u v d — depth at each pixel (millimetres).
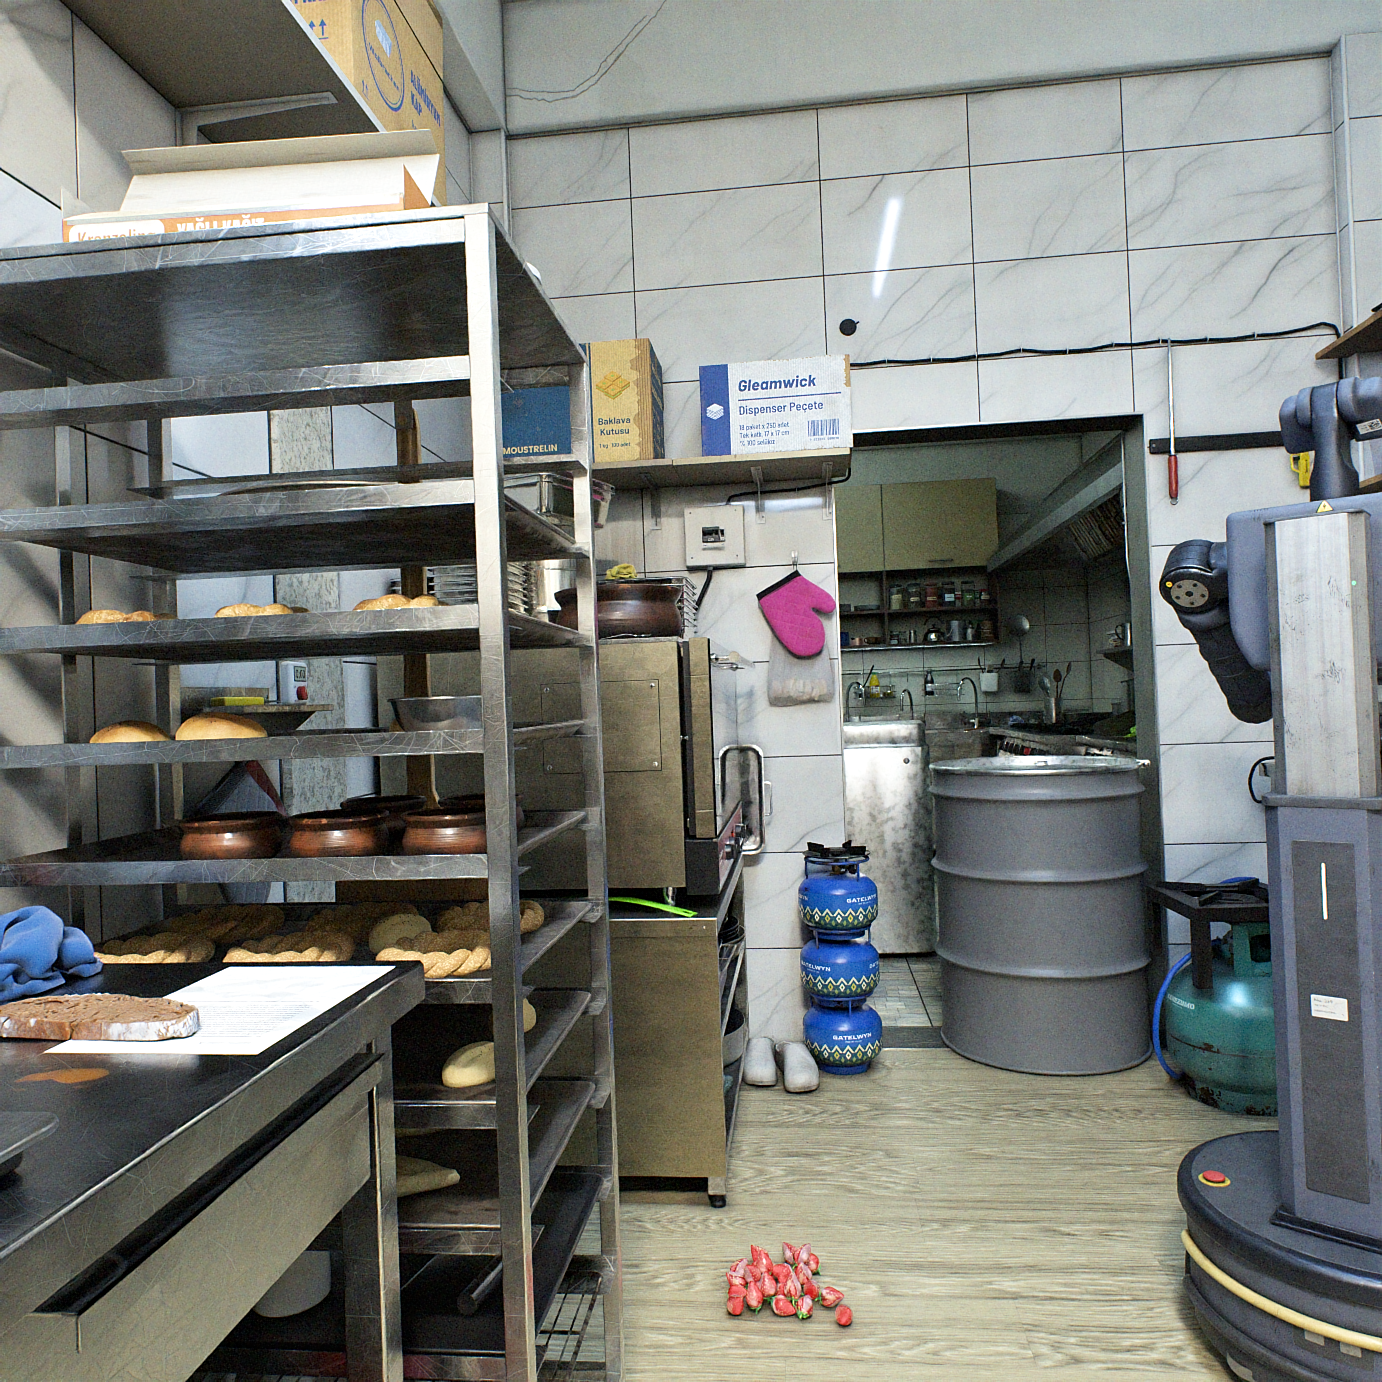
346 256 1045
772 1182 2314
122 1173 551
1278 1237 1528
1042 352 3101
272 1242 748
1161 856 3068
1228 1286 1561
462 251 1099
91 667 1435
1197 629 1868
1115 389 3086
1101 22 3048
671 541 3236
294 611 1203
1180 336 3066
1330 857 1512
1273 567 1575
